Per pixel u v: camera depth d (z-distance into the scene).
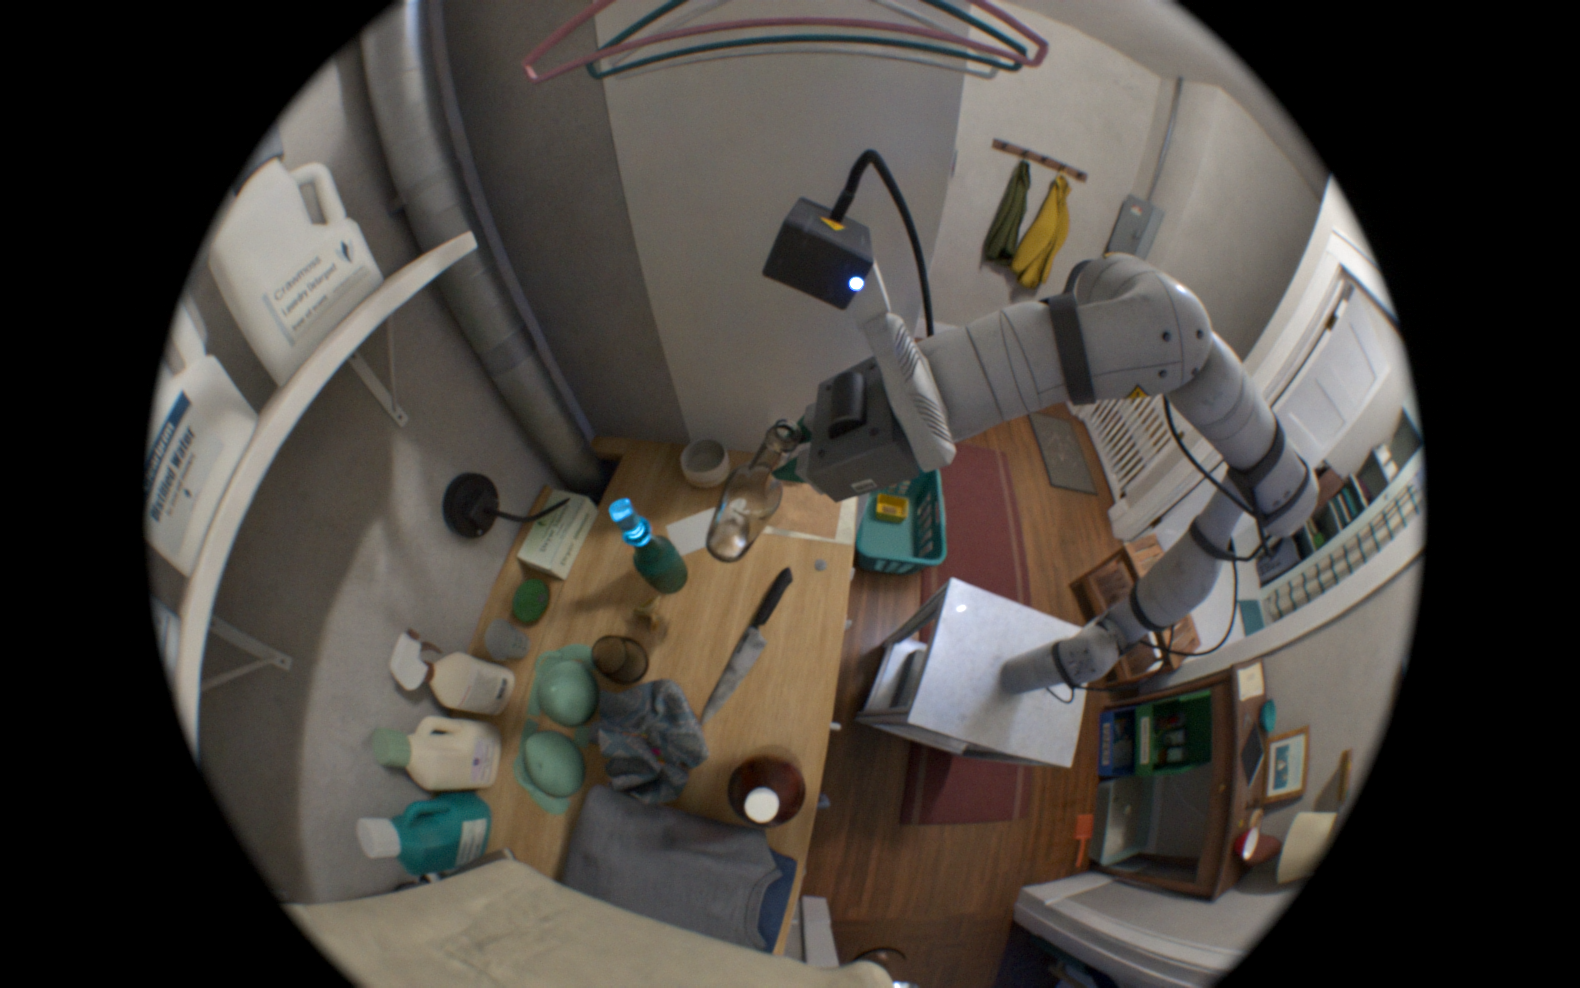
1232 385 0.112
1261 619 1.185
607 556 0.705
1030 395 0.181
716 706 0.552
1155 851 0.606
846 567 0.689
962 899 0.825
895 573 1.609
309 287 0.095
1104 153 1.001
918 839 1.009
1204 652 0.282
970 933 0.715
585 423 0.845
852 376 0.259
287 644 0.152
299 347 0.109
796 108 0.267
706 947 0.195
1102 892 0.555
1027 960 0.543
